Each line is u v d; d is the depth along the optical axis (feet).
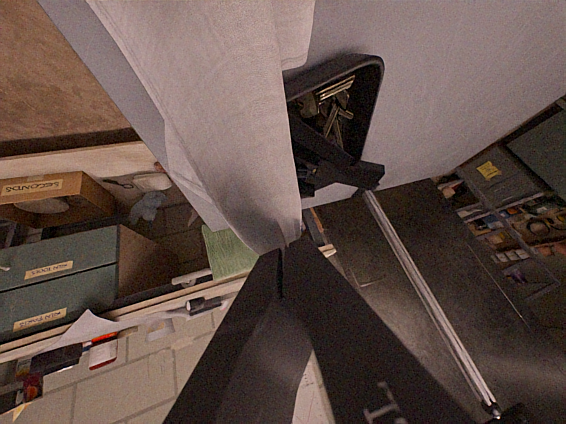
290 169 0.221
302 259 0.175
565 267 8.228
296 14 0.433
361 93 0.636
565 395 2.790
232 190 0.241
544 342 3.206
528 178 7.624
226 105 0.220
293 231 0.233
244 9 0.205
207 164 0.266
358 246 3.365
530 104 1.271
